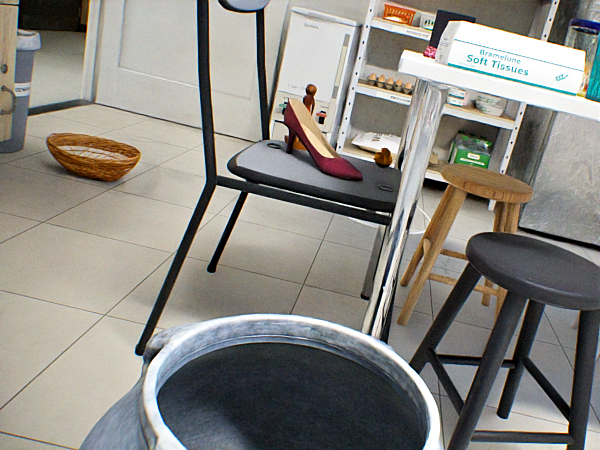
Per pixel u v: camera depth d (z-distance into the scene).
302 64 2.835
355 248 2.087
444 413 1.263
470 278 1.072
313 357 0.749
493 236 1.086
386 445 0.772
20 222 1.666
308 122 1.319
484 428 1.245
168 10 3.148
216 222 2.015
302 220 2.241
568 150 2.632
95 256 1.576
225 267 1.696
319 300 1.635
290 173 1.174
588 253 2.730
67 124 2.766
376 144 3.068
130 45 3.216
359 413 0.792
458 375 1.425
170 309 1.408
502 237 1.094
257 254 1.837
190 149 2.851
